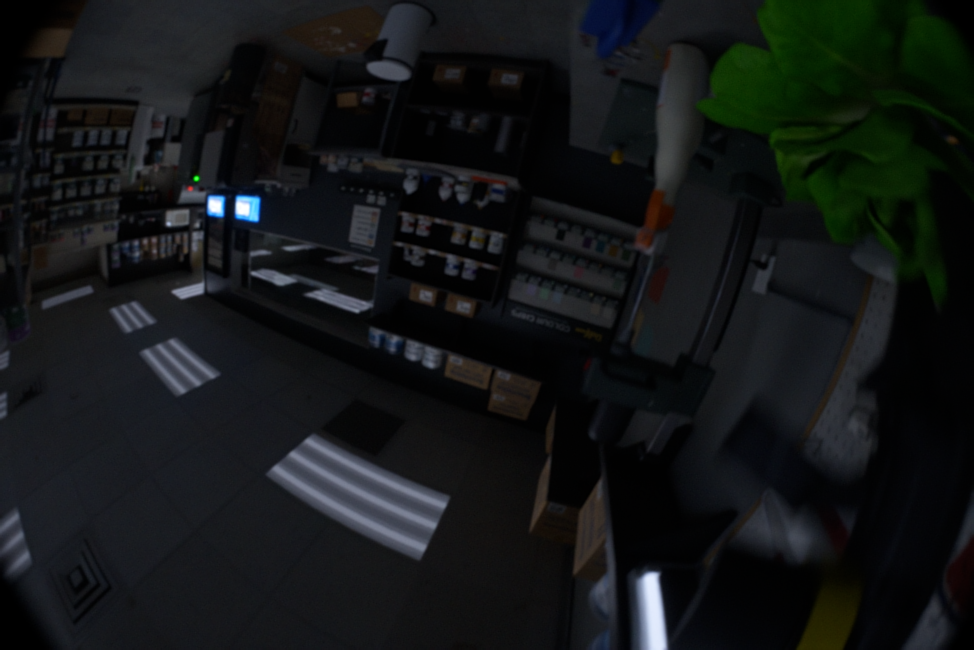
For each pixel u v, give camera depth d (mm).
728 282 559
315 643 771
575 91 462
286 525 1305
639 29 213
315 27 1200
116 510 665
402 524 1612
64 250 1198
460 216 2425
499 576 1425
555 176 2215
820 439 347
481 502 1942
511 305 2547
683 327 1196
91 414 974
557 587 1400
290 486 1562
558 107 2041
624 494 824
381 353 2984
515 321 2609
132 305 2452
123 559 486
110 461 863
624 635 400
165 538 786
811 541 227
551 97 2022
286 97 1835
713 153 381
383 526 1556
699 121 256
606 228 2237
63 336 1201
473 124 1844
